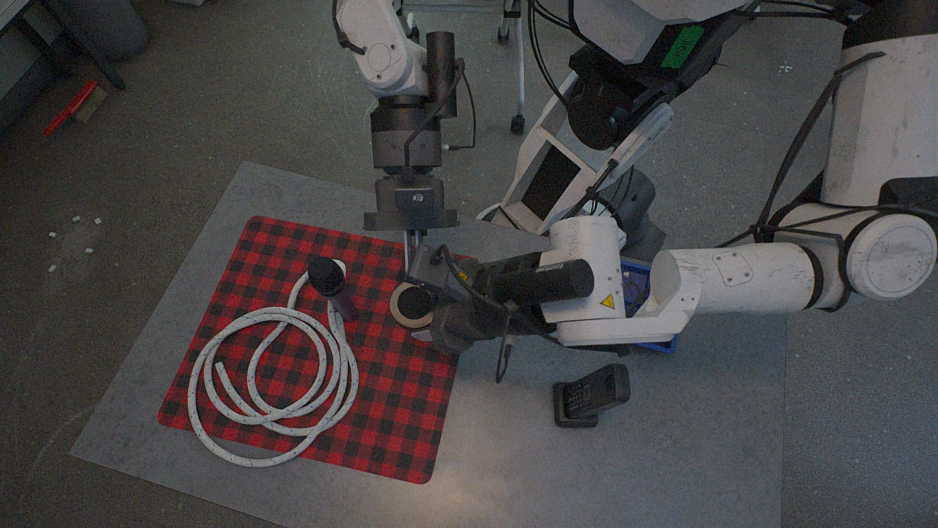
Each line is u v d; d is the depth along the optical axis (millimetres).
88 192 1773
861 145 462
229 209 907
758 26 2120
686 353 798
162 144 1861
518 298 468
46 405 1470
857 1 482
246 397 767
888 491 1379
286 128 1894
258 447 738
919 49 425
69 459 1410
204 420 753
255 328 812
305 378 779
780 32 2105
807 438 1435
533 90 1975
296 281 847
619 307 463
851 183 473
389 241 879
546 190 951
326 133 1885
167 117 1914
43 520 1347
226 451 729
